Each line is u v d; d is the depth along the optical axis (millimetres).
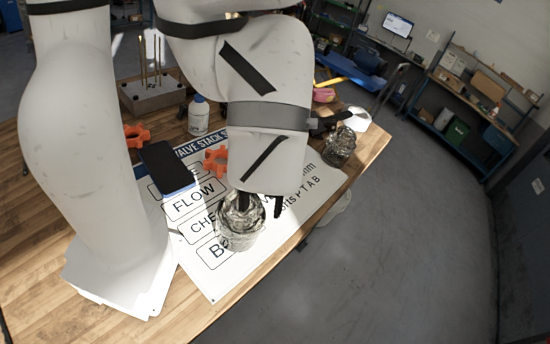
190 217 378
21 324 185
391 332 1077
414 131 3173
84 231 164
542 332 750
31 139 92
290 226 413
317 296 1173
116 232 183
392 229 1641
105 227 169
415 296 1266
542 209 1359
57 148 100
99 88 122
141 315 229
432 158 2717
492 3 1860
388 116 3247
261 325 1012
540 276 1022
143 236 230
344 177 545
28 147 94
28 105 88
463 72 2659
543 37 1562
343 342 1011
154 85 567
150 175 407
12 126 402
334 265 1330
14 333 173
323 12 3793
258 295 1116
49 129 94
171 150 461
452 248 1645
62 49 126
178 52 162
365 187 1907
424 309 1206
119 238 191
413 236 1640
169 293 288
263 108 170
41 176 109
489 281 1459
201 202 404
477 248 1721
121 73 2372
